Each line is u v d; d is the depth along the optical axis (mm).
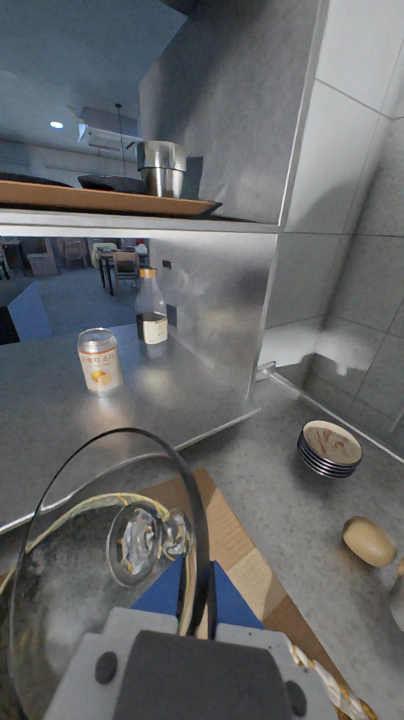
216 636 86
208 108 353
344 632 225
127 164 6545
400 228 477
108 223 199
